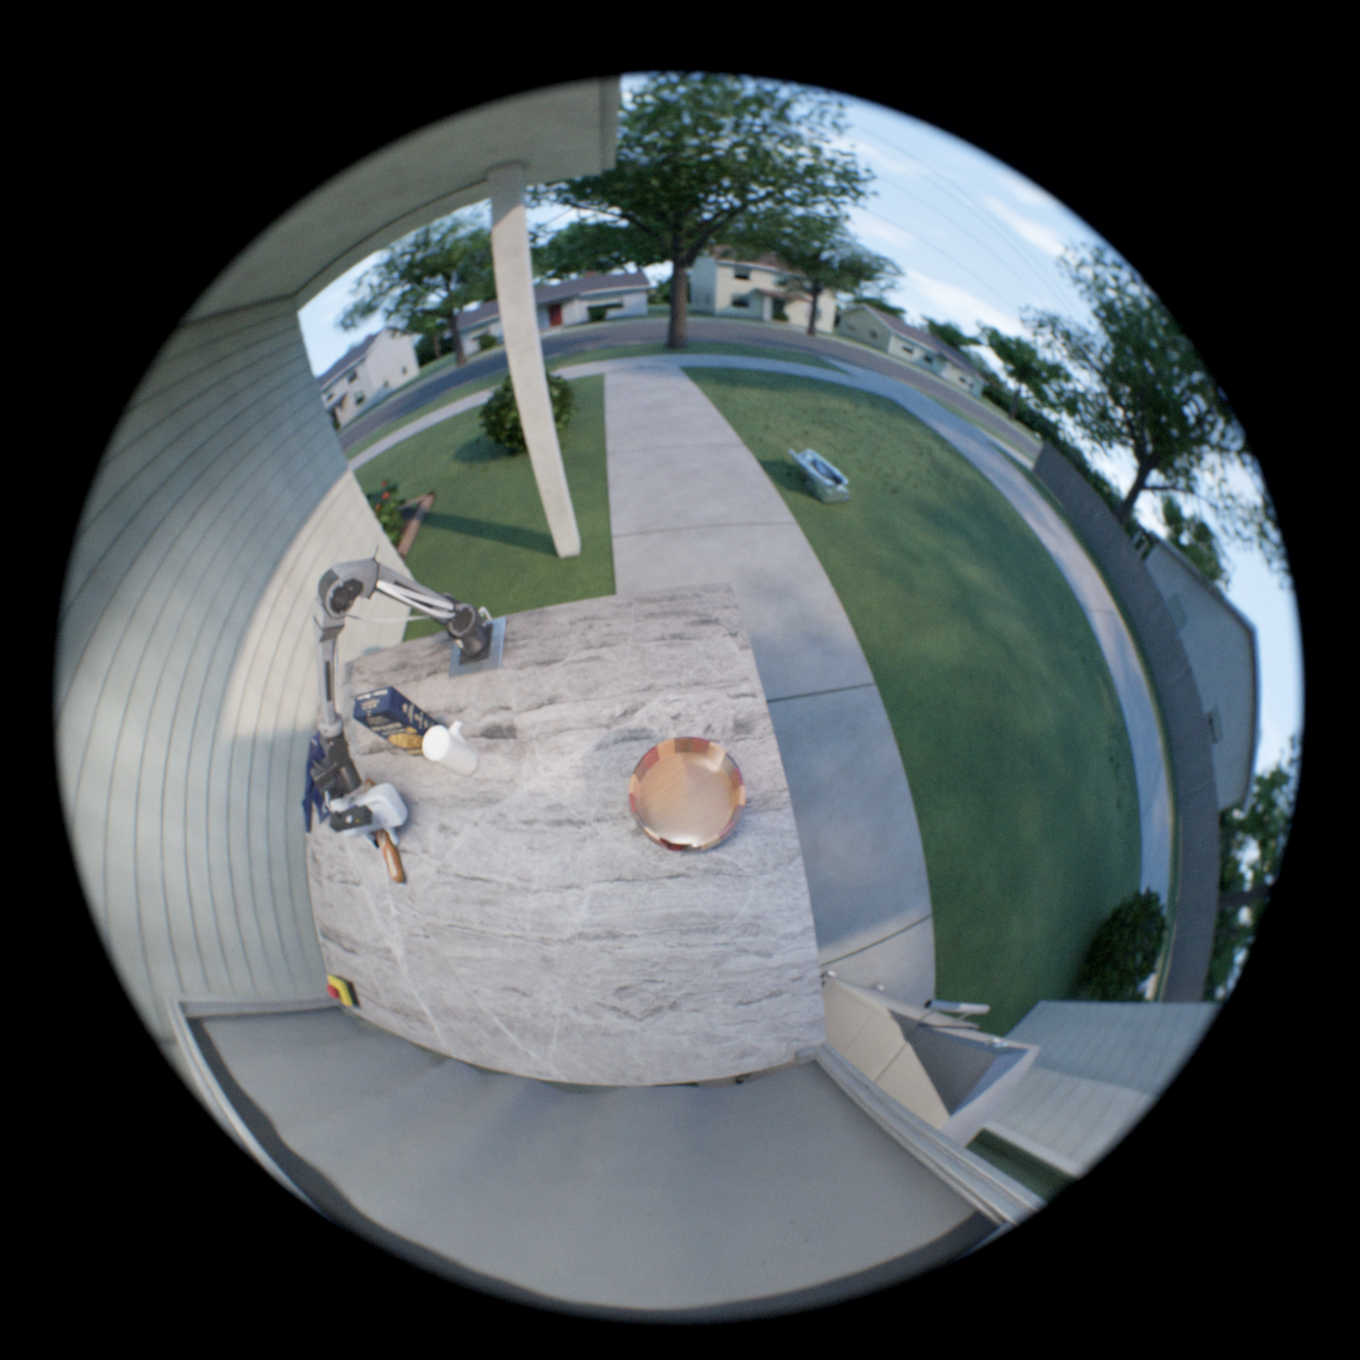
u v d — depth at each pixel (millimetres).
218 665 359
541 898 537
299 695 890
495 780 624
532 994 452
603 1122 237
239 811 401
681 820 582
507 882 545
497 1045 382
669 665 724
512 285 500
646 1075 380
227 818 321
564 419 2551
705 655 734
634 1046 414
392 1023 341
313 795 553
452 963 459
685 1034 428
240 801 420
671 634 755
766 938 510
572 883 551
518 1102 249
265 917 334
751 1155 134
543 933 509
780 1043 409
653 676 714
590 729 668
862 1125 127
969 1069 172
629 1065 391
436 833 573
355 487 1130
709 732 666
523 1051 385
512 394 2081
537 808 605
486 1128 135
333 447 800
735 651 738
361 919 461
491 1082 300
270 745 665
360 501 1217
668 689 702
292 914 499
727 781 608
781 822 596
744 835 589
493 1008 426
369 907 479
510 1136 139
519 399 1092
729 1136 193
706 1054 406
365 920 462
